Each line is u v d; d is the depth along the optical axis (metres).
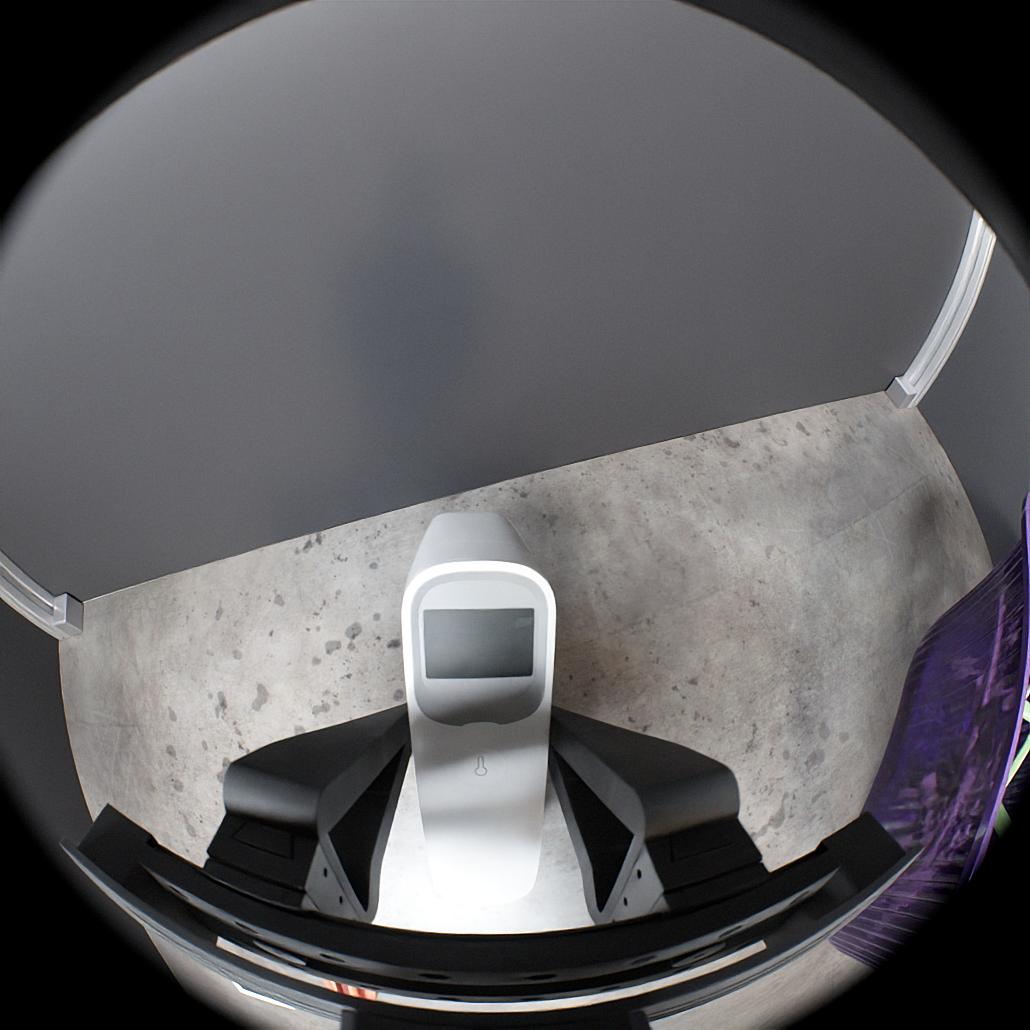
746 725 0.195
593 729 0.098
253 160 0.076
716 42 0.058
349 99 0.072
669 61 0.073
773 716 0.195
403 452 0.218
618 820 0.087
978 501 0.252
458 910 0.145
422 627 0.101
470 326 0.165
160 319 0.105
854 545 0.248
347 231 0.113
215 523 0.210
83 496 0.144
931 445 0.303
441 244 0.129
